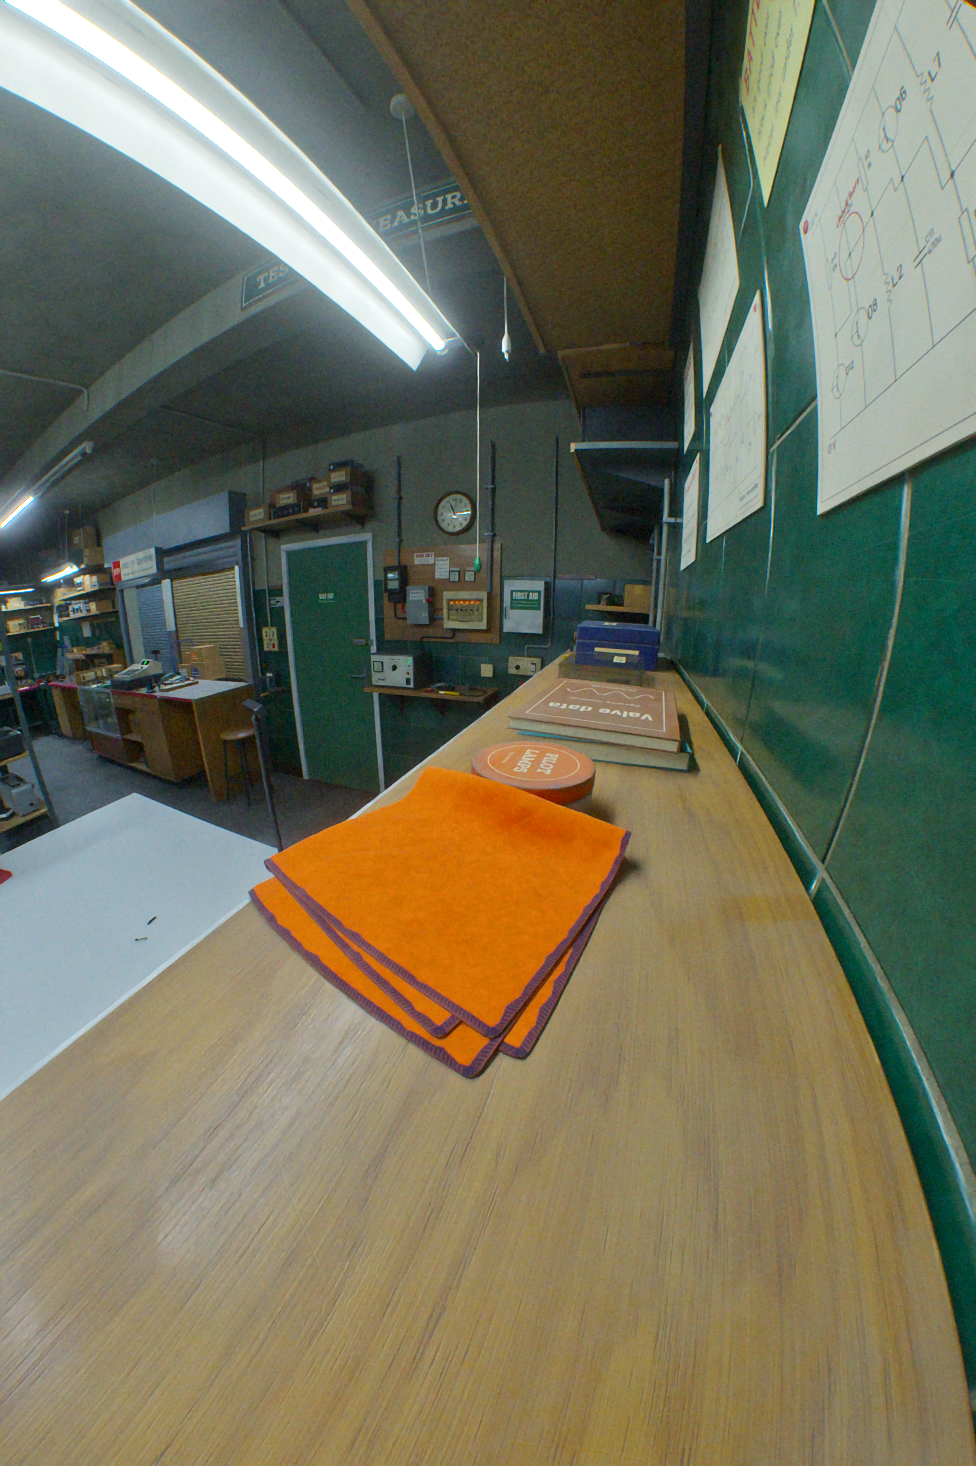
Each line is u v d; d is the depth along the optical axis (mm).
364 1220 68
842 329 126
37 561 4805
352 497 2458
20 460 2052
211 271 1015
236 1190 69
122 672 3482
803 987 124
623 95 208
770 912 166
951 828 90
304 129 519
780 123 97
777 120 97
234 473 3036
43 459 1903
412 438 2442
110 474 2921
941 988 78
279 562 3140
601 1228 65
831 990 120
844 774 165
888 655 136
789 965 135
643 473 1023
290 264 479
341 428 2584
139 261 851
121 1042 102
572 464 2167
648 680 712
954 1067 62
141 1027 109
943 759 98
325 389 2190
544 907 176
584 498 2211
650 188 354
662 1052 110
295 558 3070
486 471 2357
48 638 5240
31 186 391
